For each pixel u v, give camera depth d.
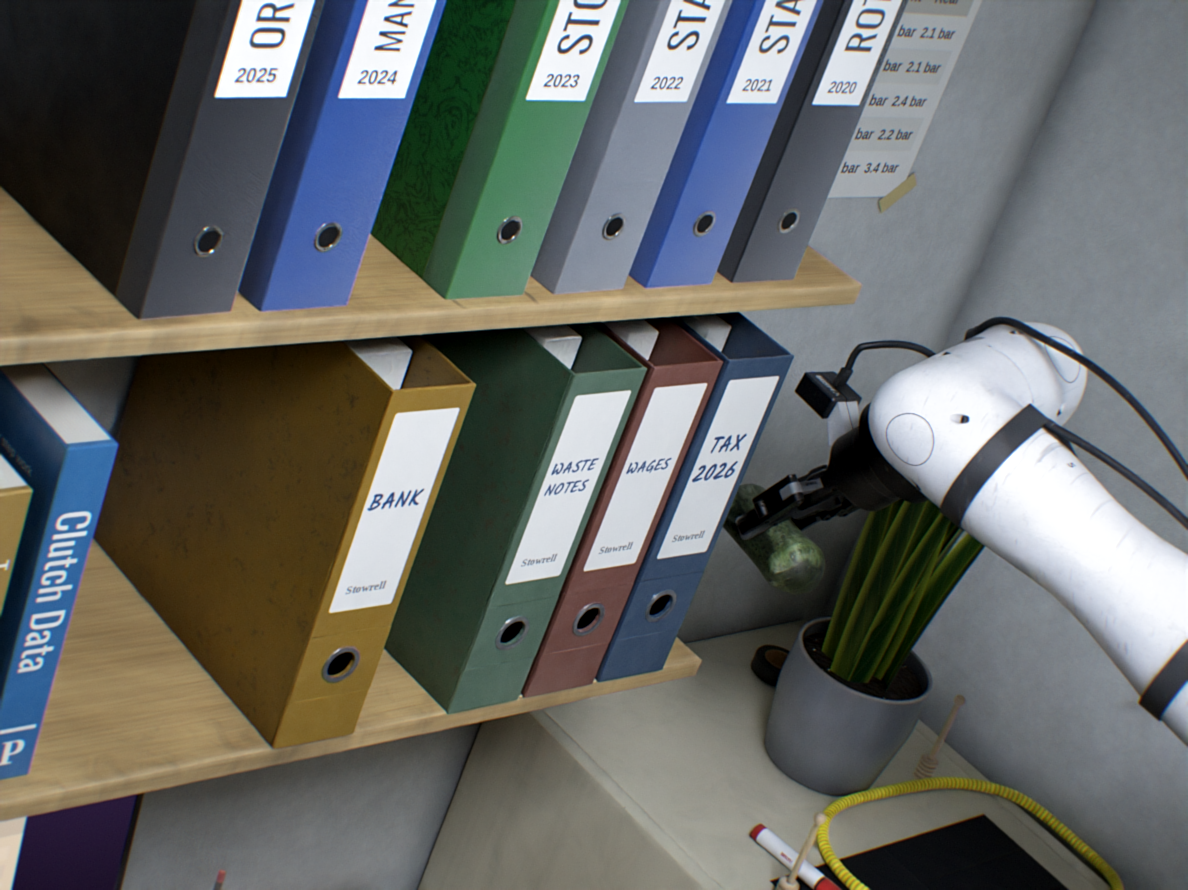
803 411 2.574
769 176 1.837
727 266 1.877
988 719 2.677
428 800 2.543
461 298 1.690
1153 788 2.525
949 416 1.903
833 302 1.953
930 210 2.513
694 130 1.761
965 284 2.635
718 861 2.346
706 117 1.751
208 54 1.431
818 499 2.169
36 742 1.683
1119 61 2.478
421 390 1.694
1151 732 2.522
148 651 1.874
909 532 2.378
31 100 1.569
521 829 2.485
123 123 1.499
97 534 1.977
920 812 2.538
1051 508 1.872
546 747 2.446
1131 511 2.517
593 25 1.618
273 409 1.782
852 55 1.810
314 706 1.820
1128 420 2.510
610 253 1.764
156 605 1.920
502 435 1.857
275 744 1.816
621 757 2.446
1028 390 1.965
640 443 1.892
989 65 2.435
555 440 1.822
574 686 2.027
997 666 2.661
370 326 1.628
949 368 1.928
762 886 2.334
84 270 1.544
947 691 2.715
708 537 2.027
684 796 2.422
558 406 1.809
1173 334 2.461
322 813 2.436
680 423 1.910
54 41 1.544
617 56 1.678
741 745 2.537
